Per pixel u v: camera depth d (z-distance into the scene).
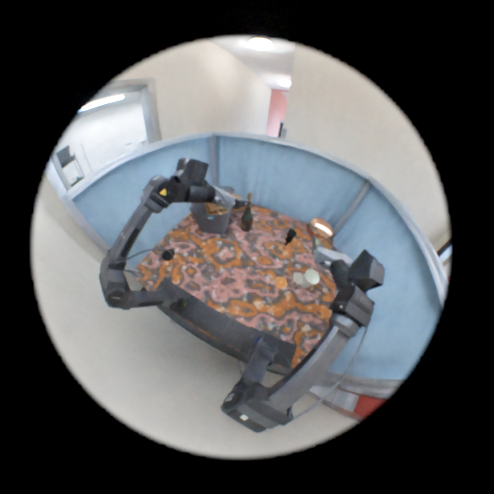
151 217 0.695
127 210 0.517
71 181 1.004
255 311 0.601
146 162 0.492
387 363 0.122
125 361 0.176
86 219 0.301
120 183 0.414
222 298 0.633
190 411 0.136
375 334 0.246
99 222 0.376
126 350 0.224
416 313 0.112
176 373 0.293
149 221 0.692
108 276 0.164
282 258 0.818
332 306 0.169
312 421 0.137
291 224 1.047
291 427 0.122
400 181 0.386
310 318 0.577
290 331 0.538
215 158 0.961
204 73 0.544
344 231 0.822
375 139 0.344
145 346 0.336
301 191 0.888
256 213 1.103
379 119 0.222
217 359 0.711
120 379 0.105
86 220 0.297
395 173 0.385
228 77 0.786
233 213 1.081
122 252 0.187
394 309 0.213
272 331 0.539
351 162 0.569
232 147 0.851
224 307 0.604
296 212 1.058
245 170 0.975
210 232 0.895
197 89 0.679
